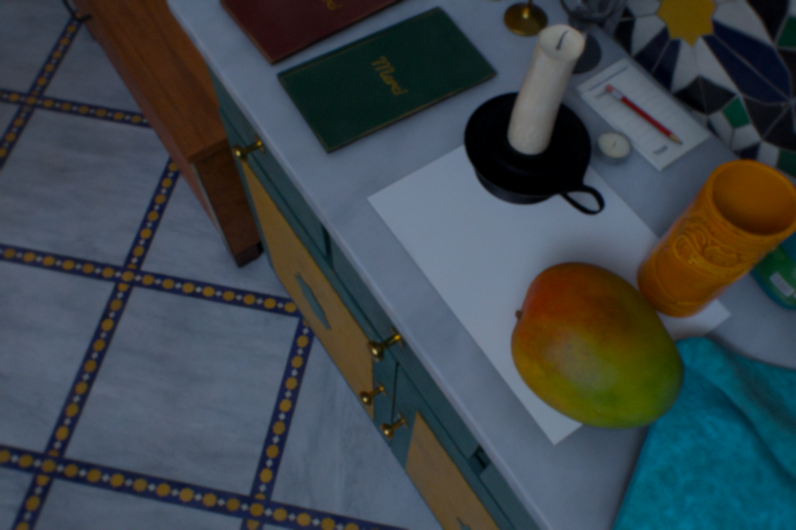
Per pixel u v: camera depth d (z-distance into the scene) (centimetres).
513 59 80.4
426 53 78.9
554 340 53.4
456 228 69.6
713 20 68.7
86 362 149.8
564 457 59.6
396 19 82.8
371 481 140.1
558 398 54.3
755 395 59.4
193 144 118.6
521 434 60.4
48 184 170.3
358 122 74.1
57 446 141.5
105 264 160.7
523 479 58.6
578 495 58.2
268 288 159.1
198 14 82.3
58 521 134.9
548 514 57.4
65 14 196.5
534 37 82.1
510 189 67.8
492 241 69.0
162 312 155.6
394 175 72.5
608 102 77.0
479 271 67.5
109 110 181.3
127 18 131.6
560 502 57.9
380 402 112.5
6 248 161.9
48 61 188.4
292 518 136.4
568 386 53.1
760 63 66.6
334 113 74.6
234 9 81.3
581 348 52.5
